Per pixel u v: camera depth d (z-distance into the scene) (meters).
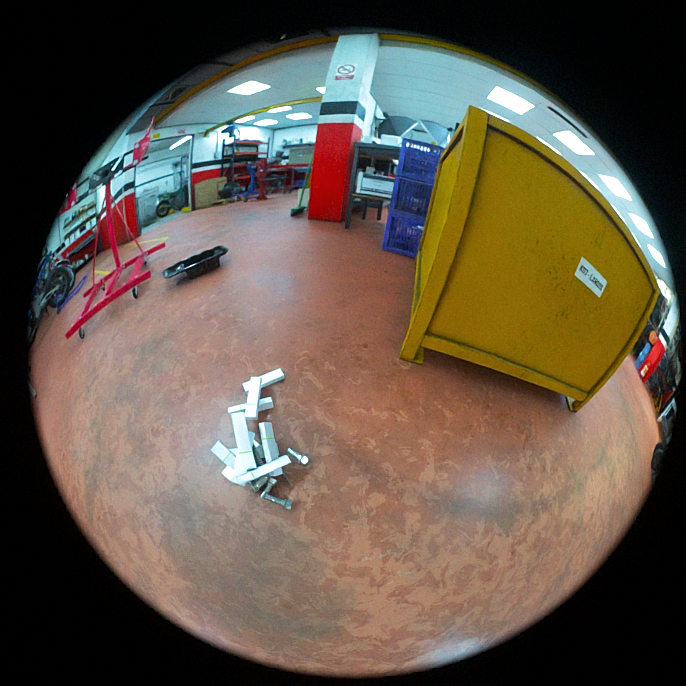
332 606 0.192
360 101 0.953
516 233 0.348
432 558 0.289
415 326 0.601
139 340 0.593
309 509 0.365
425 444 0.505
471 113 0.168
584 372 0.484
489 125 0.177
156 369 0.526
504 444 0.507
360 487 0.416
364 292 0.973
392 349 0.733
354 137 1.309
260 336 0.700
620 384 0.850
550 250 0.328
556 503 0.328
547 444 0.497
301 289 0.934
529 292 0.428
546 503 0.340
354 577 0.256
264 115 2.645
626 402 0.677
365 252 1.363
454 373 0.690
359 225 1.963
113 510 0.147
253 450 0.398
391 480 0.433
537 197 0.258
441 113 2.041
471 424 0.554
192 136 1.905
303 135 4.381
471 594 0.185
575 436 0.508
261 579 0.216
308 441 0.480
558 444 0.492
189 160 2.461
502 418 0.574
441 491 0.414
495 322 0.527
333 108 1.015
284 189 4.471
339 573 0.262
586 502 0.275
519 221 0.324
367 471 0.445
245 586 0.189
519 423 0.561
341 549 0.306
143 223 4.051
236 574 0.207
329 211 1.894
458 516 0.364
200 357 0.598
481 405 0.606
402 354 0.686
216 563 0.211
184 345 0.621
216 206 3.509
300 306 0.842
